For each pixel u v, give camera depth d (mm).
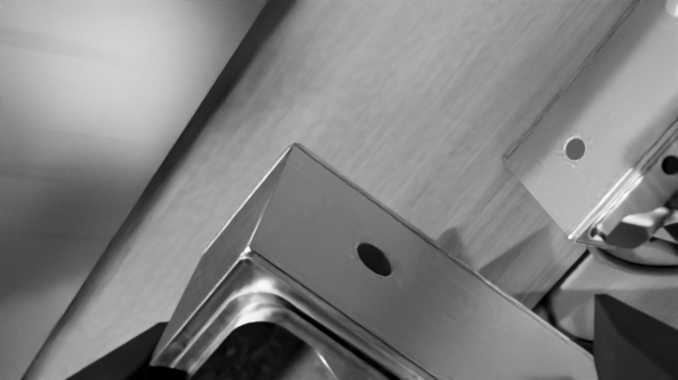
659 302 412
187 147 224
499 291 157
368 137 248
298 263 132
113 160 158
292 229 137
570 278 358
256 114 223
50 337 243
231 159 229
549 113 276
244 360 129
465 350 141
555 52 263
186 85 155
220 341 129
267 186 146
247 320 127
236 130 223
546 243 330
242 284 129
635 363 130
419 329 138
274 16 213
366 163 254
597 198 266
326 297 131
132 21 142
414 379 132
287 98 225
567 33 261
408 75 240
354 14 218
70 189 157
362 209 150
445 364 136
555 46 262
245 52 216
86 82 145
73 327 241
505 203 301
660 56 260
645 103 261
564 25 258
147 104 153
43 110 144
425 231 289
